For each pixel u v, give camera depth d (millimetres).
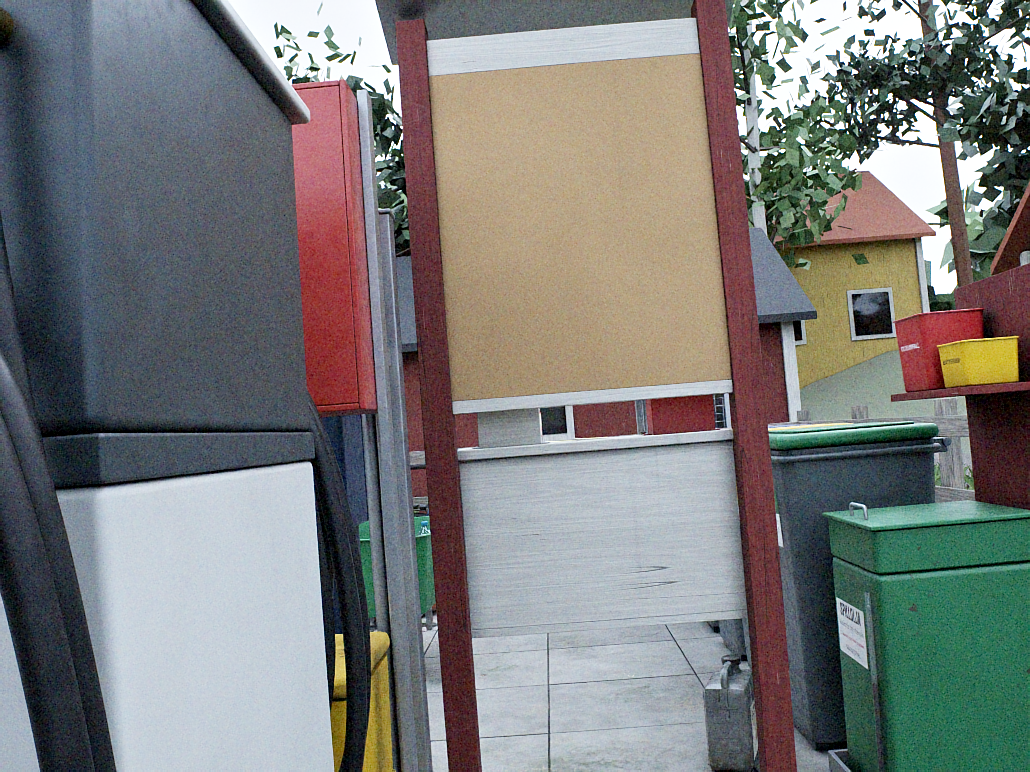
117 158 726
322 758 1189
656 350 1995
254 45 1072
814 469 2454
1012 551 1979
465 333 2012
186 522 811
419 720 1835
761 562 1948
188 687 782
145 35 797
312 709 1163
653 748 2614
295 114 1294
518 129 2035
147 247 773
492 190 2029
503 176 2030
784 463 2470
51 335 671
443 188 2033
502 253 2020
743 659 3473
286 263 1216
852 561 2145
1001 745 1954
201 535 844
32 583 538
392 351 1882
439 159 2037
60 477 662
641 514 2032
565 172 2026
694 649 3722
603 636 4088
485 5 2080
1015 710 1958
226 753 855
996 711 1959
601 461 2042
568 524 2037
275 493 1086
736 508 2026
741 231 1992
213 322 921
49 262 674
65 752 531
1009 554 1979
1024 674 1962
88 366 670
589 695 3199
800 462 2454
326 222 1587
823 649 2447
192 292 870
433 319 2004
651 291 2003
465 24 2133
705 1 2026
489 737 2834
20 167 680
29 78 684
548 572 2032
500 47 2048
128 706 669
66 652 546
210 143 950
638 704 3048
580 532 2035
